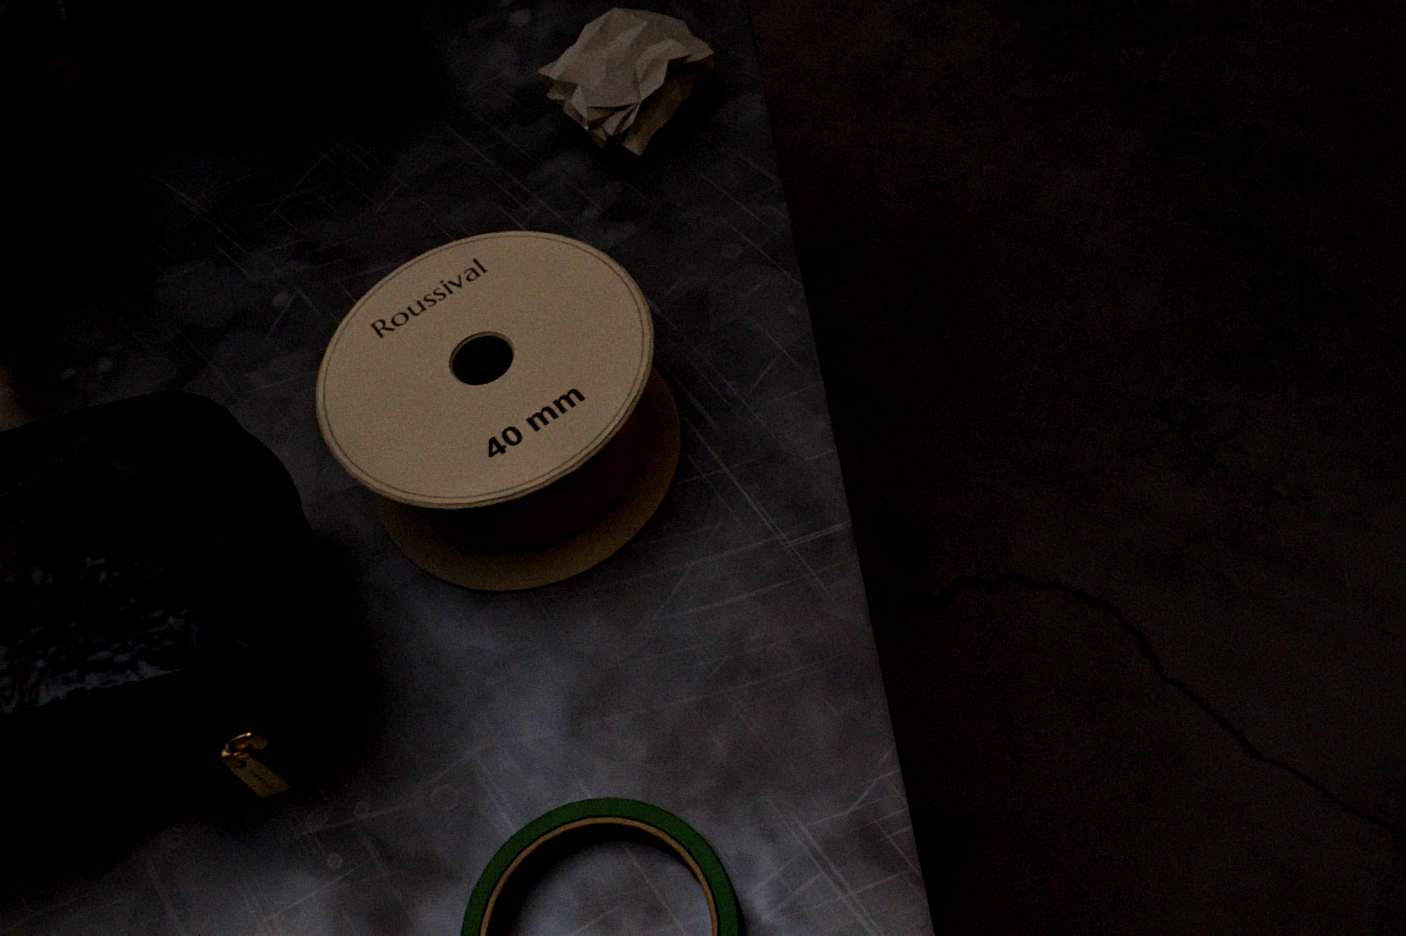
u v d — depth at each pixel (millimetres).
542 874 304
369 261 425
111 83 471
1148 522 1321
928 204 1607
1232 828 1145
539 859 299
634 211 417
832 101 1736
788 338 378
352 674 341
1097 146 1612
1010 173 1612
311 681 302
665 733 318
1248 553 1284
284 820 322
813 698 316
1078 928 1122
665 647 330
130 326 427
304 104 475
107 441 305
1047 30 1741
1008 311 1496
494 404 326
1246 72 1639
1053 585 1301
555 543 351
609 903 297
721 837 301
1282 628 1237
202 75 495
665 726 319
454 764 323
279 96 480
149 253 445
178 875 319
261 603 285
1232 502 1317
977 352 1472
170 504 296
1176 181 1560
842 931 285
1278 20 1679
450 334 342
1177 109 1624
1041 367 1446
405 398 332
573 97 412
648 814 294
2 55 418
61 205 467
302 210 444
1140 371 1422
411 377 336
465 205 432
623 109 412
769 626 329
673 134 434
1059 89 1677
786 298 387
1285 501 1308
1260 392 1382
